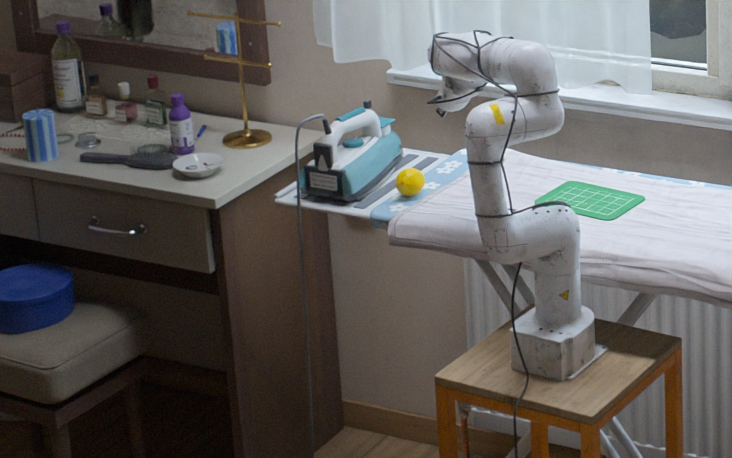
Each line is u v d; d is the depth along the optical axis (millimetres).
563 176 3632
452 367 3242
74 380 3943
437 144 4141
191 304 4582
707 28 3864
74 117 4341
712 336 3880
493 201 3097
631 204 3488
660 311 3919
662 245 3312
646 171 3944
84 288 4713
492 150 3090
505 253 3117
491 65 3207
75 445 4411
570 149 4004
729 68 3847
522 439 3629
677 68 3943
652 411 3999
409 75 4079
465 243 3377
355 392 4454
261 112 4314
